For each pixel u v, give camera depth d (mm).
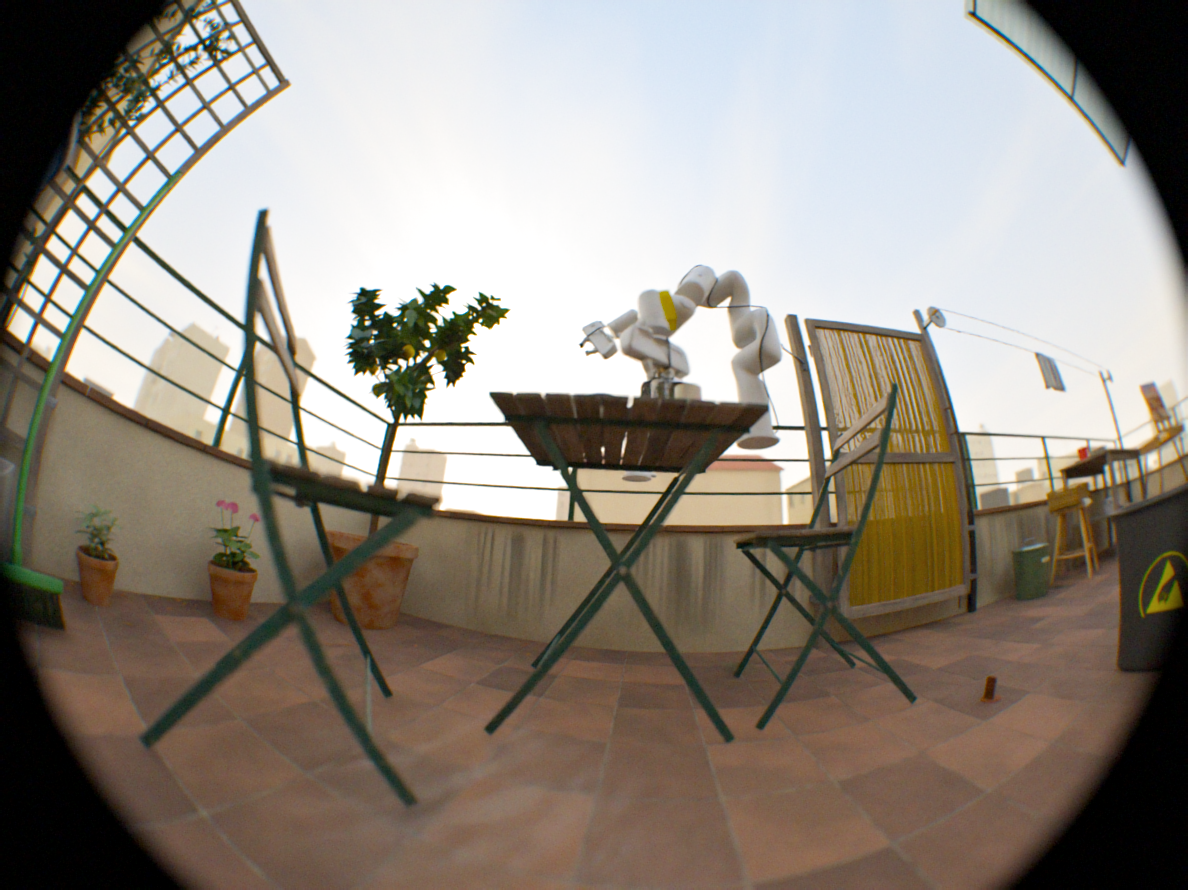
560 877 191
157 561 486
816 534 703
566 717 668
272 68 460
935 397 1342
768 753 458
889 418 707
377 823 211
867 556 1272
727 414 730
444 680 780
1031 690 232
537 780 404
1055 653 274
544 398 715
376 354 1202
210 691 181
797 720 571
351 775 287
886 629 1138
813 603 1254
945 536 1121
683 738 566
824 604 624
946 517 1146
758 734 543
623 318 1334
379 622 1095
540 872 196
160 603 429
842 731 467
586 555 1467
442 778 359
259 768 195
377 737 419
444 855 194
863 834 169
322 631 875
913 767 257
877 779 273
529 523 1525
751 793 343
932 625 1025
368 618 1063
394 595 1170
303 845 114
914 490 1226
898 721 423
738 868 185
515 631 1390
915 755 286
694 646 1278
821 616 615
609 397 707
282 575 289
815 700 657
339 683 289
